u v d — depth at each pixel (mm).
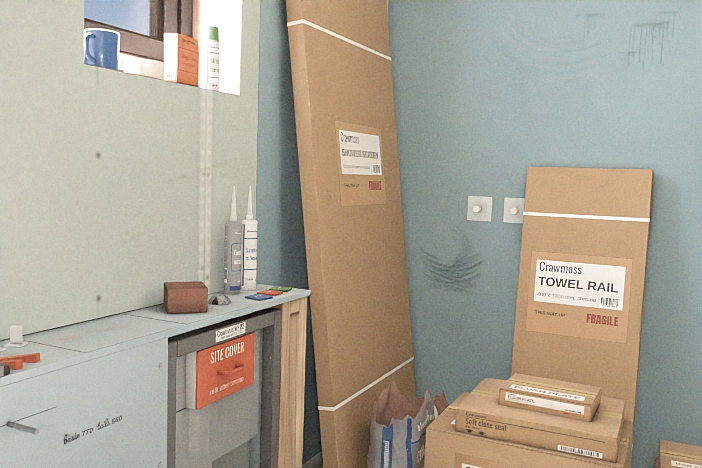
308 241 2224
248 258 2061
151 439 1499
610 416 2050
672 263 2447
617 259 2412
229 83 2075
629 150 2486
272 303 1914
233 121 2041
